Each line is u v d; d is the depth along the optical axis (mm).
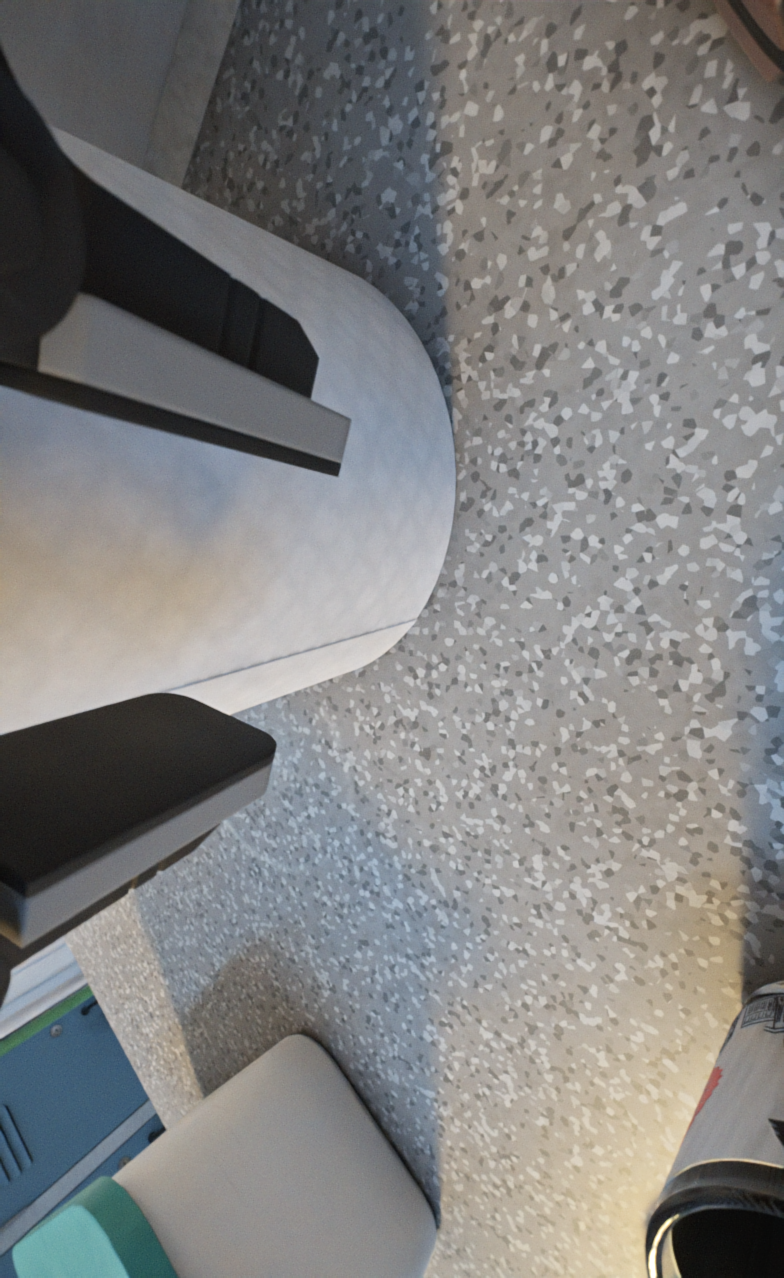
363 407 120
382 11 136
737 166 105
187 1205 181
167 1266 166
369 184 147
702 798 133
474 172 132
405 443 131
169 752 70
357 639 147
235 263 101
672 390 119
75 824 54
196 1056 311
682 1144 103
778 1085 100
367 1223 204
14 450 68
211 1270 174
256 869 241
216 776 68
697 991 143
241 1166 195
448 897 183
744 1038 116
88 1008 1456
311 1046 237
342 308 124
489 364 139
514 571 147
